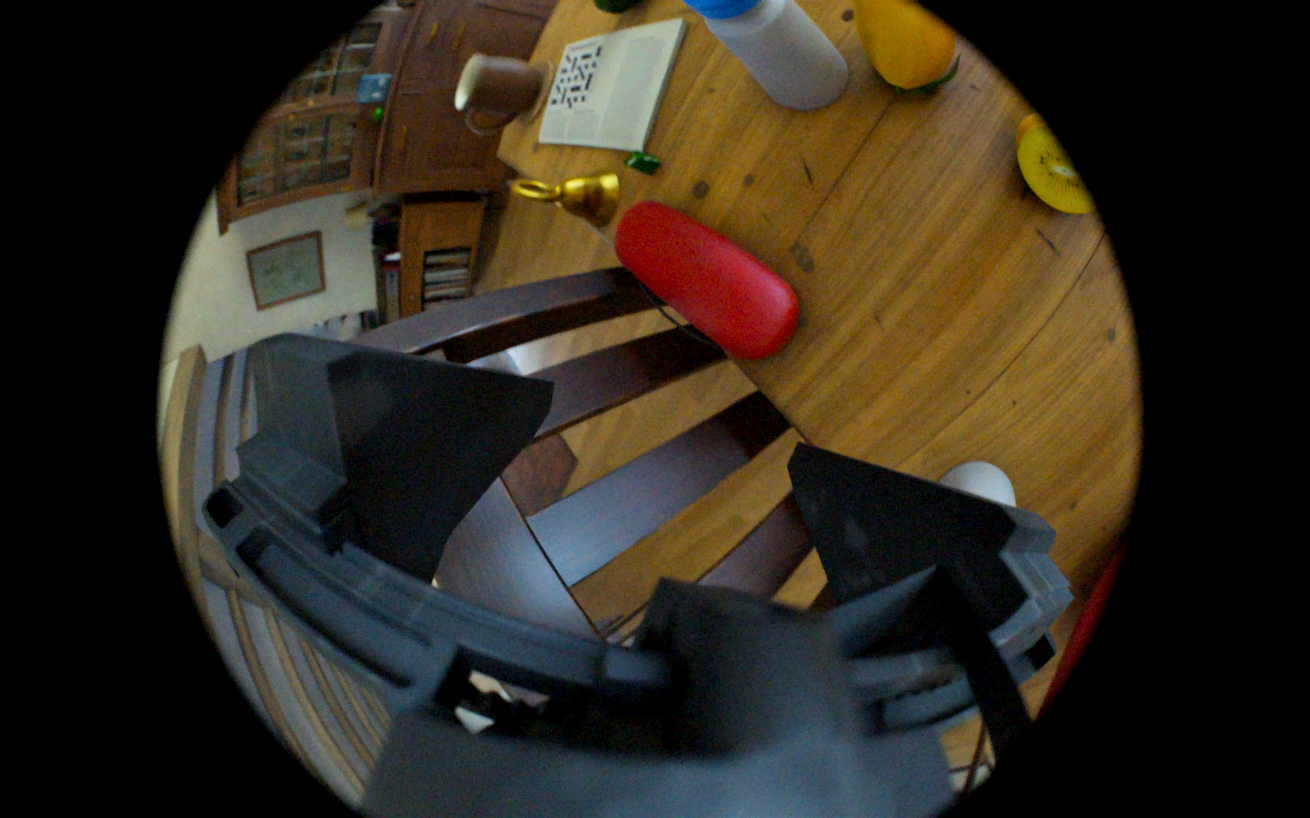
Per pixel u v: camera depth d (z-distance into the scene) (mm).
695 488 256
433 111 974
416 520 54
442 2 465
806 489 97
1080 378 80
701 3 70
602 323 1499
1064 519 94
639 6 166
